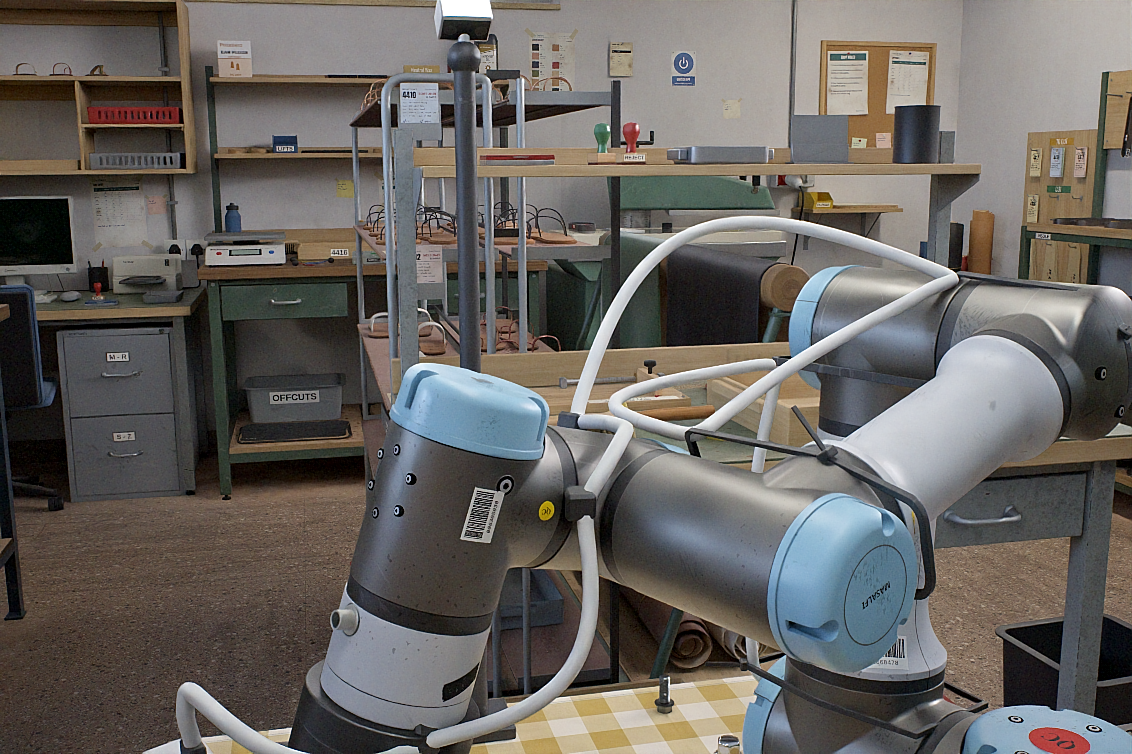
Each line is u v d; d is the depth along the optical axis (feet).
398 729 1.459
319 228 16.233
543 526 1.509
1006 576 11.290
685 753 3.226
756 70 17.279
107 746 8.051
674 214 15.748
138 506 13.809
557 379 6.651
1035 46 16.144
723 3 16.981
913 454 1.511
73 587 11.133
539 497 1.495
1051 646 7.058
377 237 8.272
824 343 1.784
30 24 14.912
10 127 15.093
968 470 1.561
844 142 6.507
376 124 10.006
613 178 6.813
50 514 13.502
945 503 1.545
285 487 14.605
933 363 1.864
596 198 17.069
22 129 15.130
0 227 14.723
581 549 1.514
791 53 17.357
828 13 17.377
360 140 16.146
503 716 1.473
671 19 16.846
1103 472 5.507
